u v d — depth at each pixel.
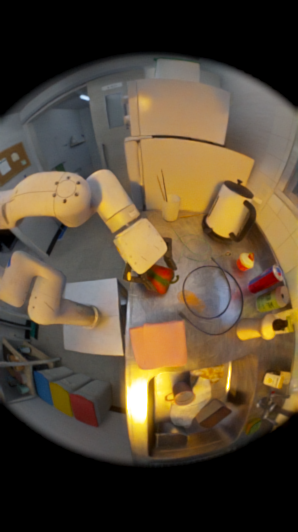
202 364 0.227
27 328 0.741
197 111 0.159
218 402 0.188
